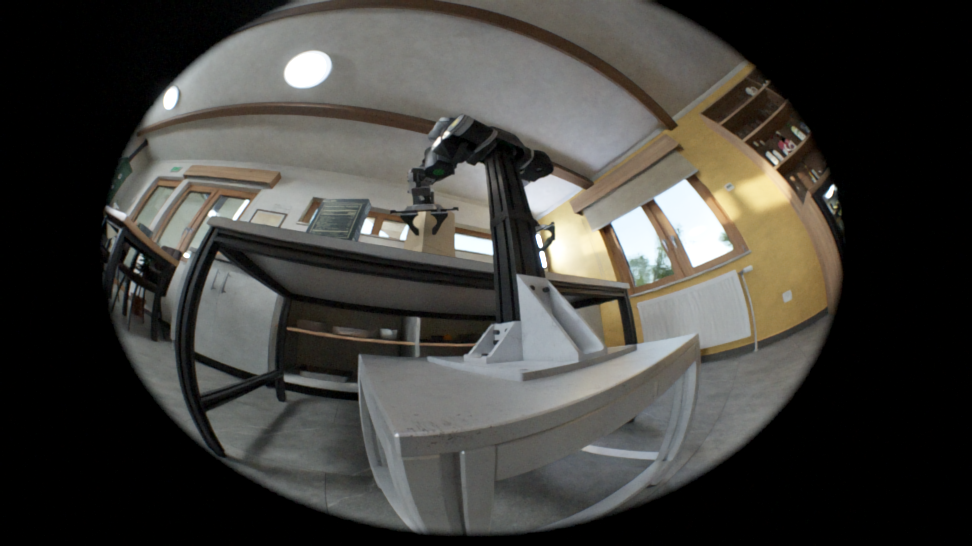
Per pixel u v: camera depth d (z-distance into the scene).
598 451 0.204
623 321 0.704
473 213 2.846
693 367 0.183
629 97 1.208
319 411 0.567
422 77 1.208
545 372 0.165
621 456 0.150
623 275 1.920
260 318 0.831
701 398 0.353
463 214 2.764
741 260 0.832
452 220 0.718
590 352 0.209
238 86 0.615
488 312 1.157
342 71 0.987
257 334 0.773
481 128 0.374
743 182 0.782
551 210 3.062
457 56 1.007
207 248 0.249
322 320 1.480
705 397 0.342
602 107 1.409
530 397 0.099
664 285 1.410
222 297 0.748
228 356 0.587
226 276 0.792
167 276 0.536
